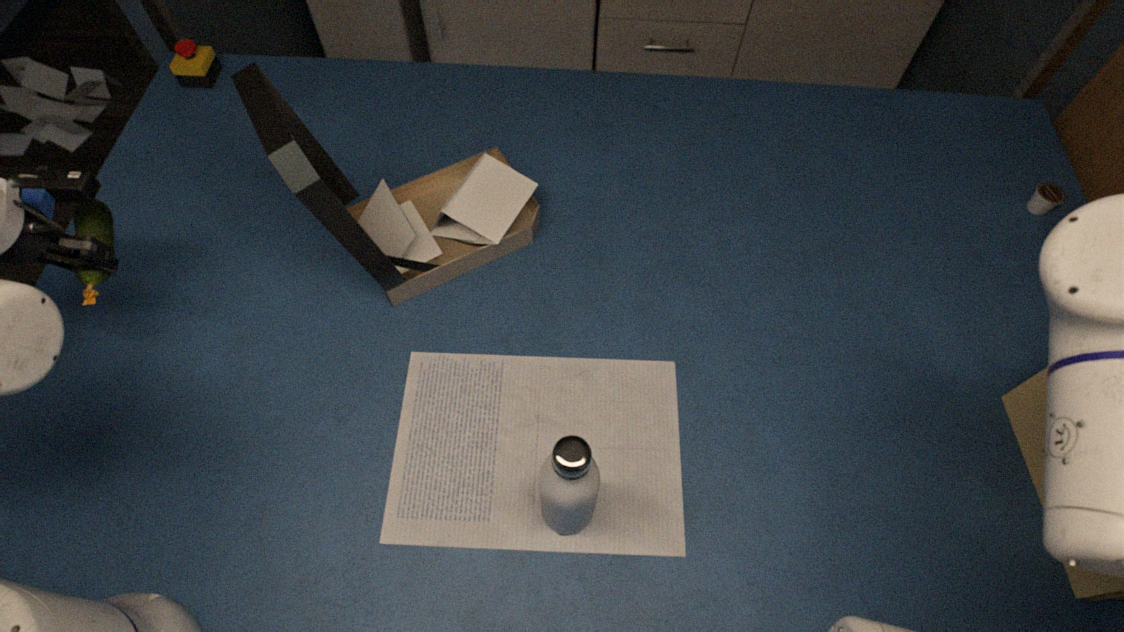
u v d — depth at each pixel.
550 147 1.221
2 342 0.512
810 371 0.987
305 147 0.950
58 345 0.567
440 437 0.934
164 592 0.827
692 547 0.857
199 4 1.533
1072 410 0.430
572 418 0.948
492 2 1.778
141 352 1.002
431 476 0.905
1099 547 0.387
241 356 0.999
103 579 0.834
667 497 0.890
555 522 0.805
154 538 0.861
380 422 0.945
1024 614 0.813
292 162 0.746
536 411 0.954
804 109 1.275
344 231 0.848
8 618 0.551
